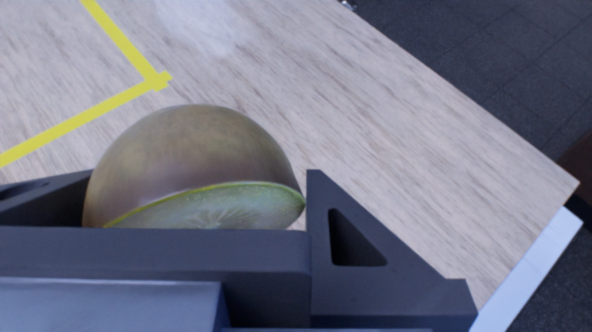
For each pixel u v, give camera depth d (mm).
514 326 1155
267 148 84
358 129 506
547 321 1170
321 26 615
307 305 53
